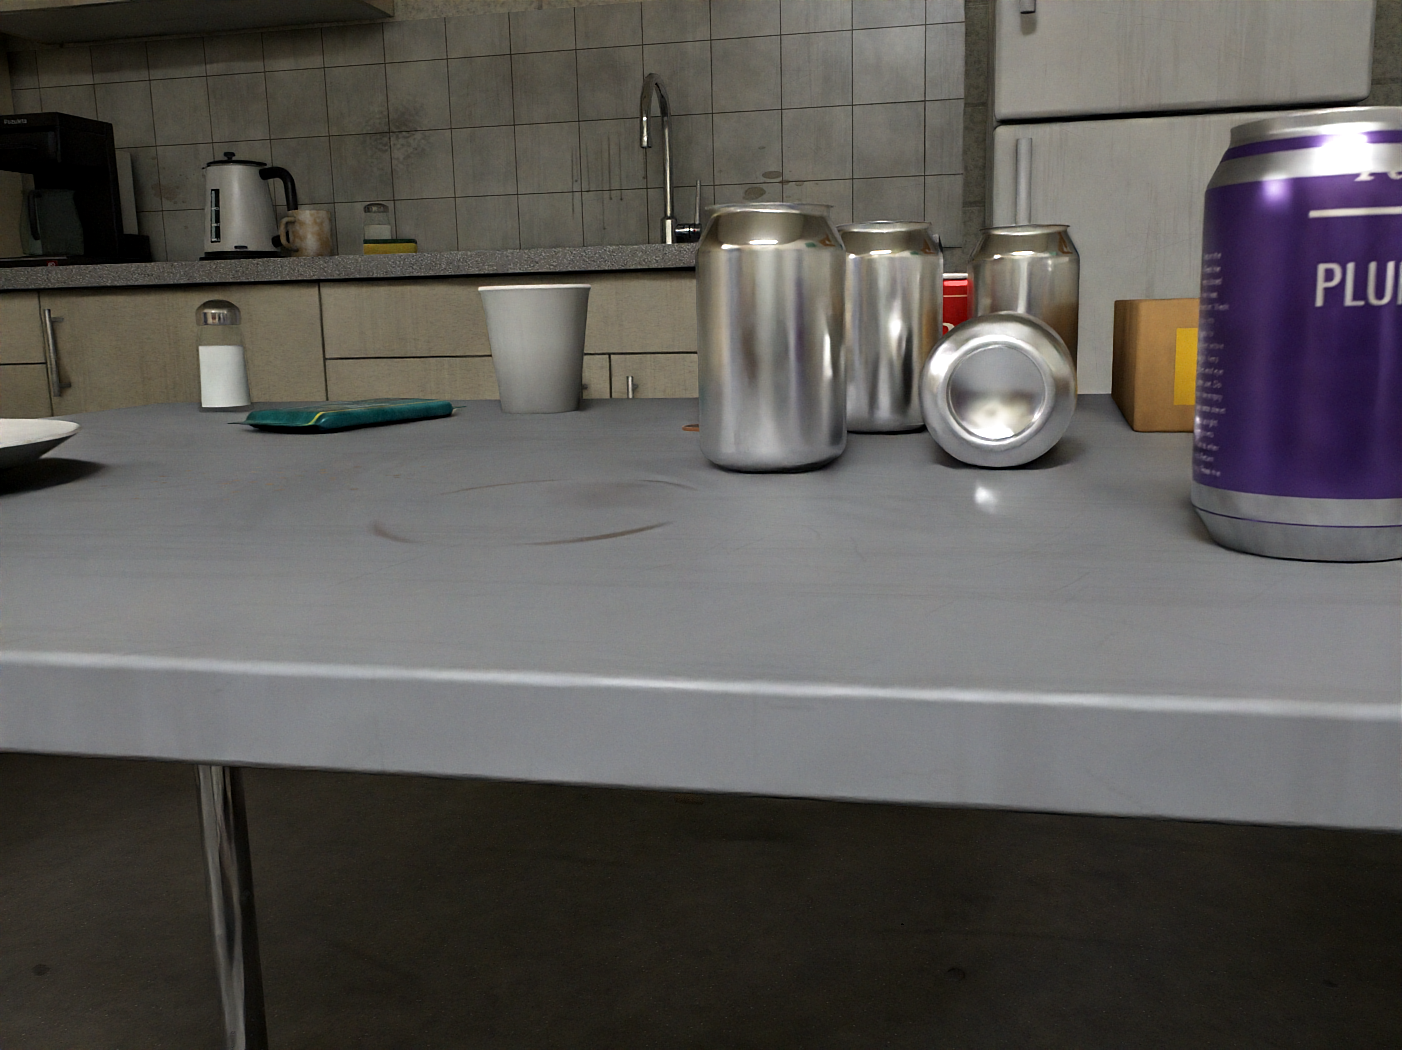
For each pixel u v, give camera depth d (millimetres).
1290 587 304
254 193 2571
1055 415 508
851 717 236
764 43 2579
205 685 264
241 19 2723
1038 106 1923
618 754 247
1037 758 229
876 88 2548
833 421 528
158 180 2919
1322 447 319
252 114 2841
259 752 264
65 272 2324
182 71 2859
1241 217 326
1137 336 649
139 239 2821
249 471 587
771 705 238
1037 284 713
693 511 439
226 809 1058
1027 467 532
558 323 858
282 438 743
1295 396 320
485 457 619
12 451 520
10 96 2959
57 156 2573
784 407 516
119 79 2895
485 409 925
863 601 301
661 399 980
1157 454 564
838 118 2574
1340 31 1819
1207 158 1886
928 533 386
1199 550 350
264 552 383
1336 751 218
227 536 413
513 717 250
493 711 251
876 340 659
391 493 502
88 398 2407
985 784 232
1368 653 247
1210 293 341
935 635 268
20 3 2594
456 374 2240
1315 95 1841
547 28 2667
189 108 2871
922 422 673
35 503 500
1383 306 310
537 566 352
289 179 2574
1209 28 1854
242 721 264
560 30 2662
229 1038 1093
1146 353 647
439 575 343
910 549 362
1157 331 644
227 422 867
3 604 321
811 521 413
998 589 309
